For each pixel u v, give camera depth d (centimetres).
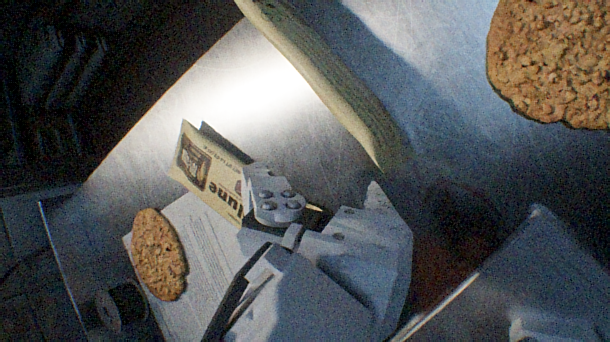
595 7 14.2
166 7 161.6
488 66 18.0
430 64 20.2
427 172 21.3
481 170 19.6
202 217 32.6
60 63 153.1
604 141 15.8
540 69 16.4
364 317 8.8
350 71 20.2
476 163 19.7
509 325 18.7
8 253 39.6
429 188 21.3
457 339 20.5
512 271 18.4
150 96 176.1
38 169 46.6
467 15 18.6
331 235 12.2
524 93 17.0
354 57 22.7
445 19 19.3
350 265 10.8
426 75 20.4
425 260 22.0
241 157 29.0
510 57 17.1
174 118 32.9
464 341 20.3
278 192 14.3
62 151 184.5
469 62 19.0
